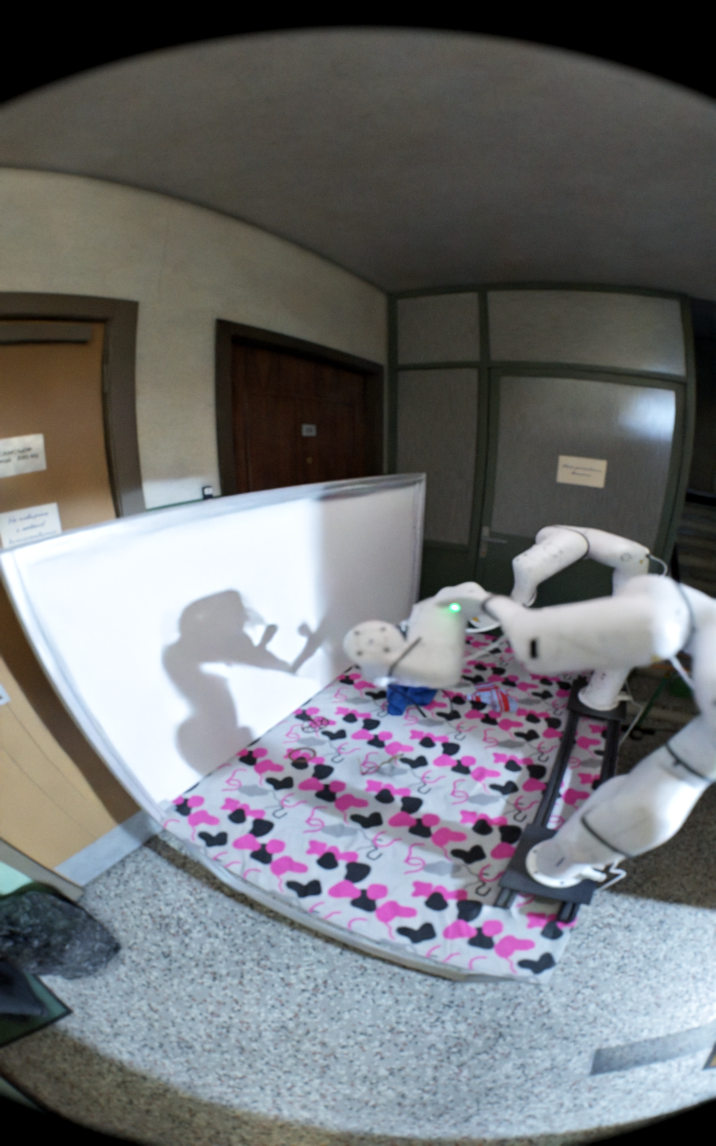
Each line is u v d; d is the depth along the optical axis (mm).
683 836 1058
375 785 813
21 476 647
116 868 1005
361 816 724
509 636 405
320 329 1227
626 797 319
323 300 1166
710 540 2681
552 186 401
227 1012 481
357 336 1424
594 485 1550
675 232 442
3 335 432
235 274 813
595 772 798
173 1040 311
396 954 657
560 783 750
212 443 1055
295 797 773
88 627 521
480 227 733
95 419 746
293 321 1102
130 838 1090
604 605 343
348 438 1706
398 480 1195
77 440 731
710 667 276
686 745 317
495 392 1546
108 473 843
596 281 999
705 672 279
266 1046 356
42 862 756
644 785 321
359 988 626
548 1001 488
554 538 805
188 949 719
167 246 586
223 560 731
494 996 552
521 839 608
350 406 1640
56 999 327
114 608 555
